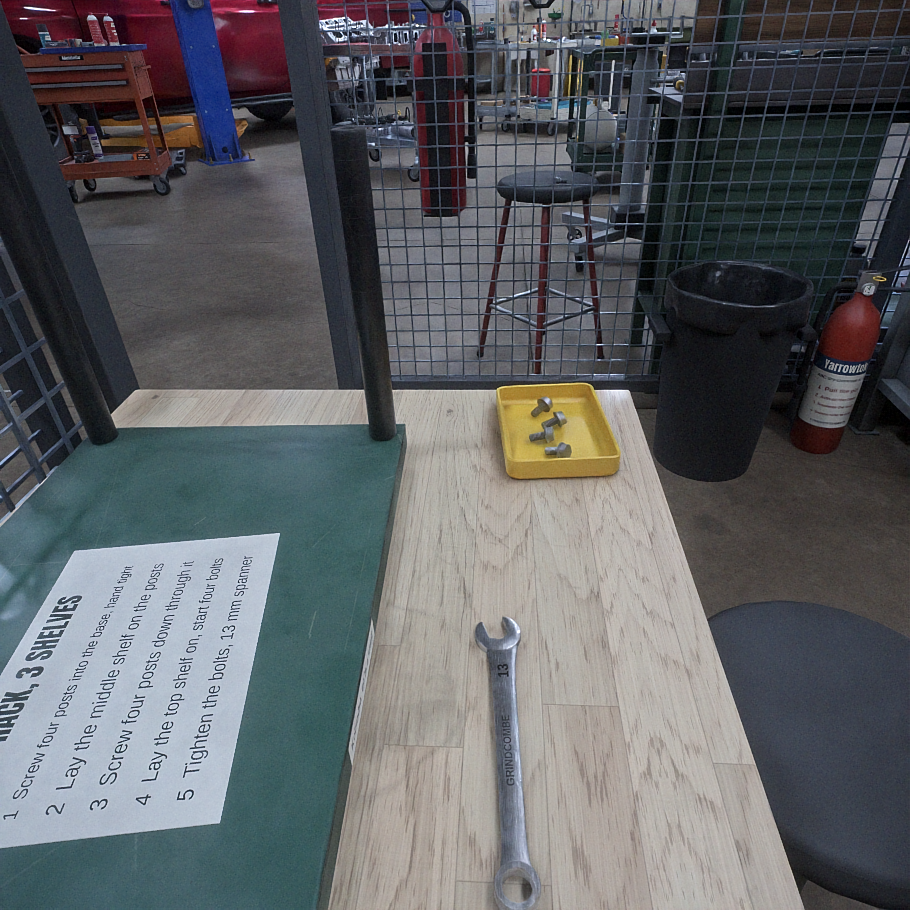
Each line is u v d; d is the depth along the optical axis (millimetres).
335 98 7757
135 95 4591
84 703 355
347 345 1812
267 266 3407
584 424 625
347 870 303
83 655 382
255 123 8875
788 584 1391
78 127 4892
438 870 301
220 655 379
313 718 343
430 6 1402
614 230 3194
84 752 330
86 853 290
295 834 294
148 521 487
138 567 444
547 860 303
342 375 1869
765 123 1643
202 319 2799
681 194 1771
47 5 5417
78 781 317
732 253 1835
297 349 2503
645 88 2873
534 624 423
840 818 544
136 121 8066
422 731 361
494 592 448
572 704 372
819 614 728
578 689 381
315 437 581
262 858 286
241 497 509
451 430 629
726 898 288
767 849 304
